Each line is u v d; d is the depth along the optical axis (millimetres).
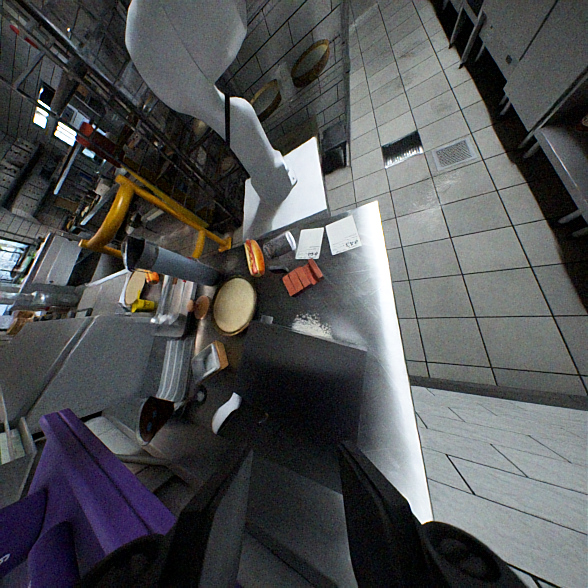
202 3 212
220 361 414
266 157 413
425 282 984
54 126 3183
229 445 366
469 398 666
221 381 441
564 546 221
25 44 2270
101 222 4478
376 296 308
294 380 287
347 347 258
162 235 3265
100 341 548
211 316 507
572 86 655
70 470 144
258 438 351
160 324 633
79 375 501
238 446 58
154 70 259
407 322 977
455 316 881
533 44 753
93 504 115
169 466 326
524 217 848
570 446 404
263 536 215
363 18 1901
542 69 731
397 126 1338
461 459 365
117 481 132
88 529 131
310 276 378
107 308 1066
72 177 4075
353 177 1422
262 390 312
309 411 262
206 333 522
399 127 1327
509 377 743
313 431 252
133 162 1498
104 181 2263
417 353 919
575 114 725
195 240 2541
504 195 908
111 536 98
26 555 162
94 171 4132
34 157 3564
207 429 423
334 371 259
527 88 794
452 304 899
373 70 1622
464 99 1137
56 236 1881
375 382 276
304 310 374
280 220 511
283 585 189
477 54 1171
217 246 2197
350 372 248
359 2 2015
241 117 332
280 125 1454
